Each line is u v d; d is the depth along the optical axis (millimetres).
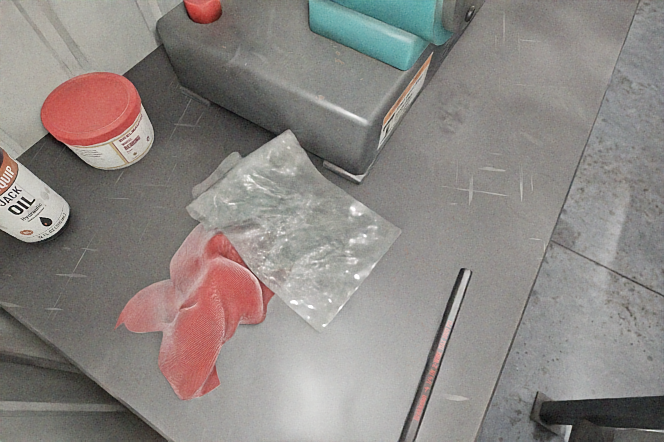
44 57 502
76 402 670
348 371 395
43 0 472
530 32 661
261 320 406
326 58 442
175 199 486
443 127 554
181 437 364
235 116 554
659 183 1567
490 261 457
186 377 374
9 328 664
